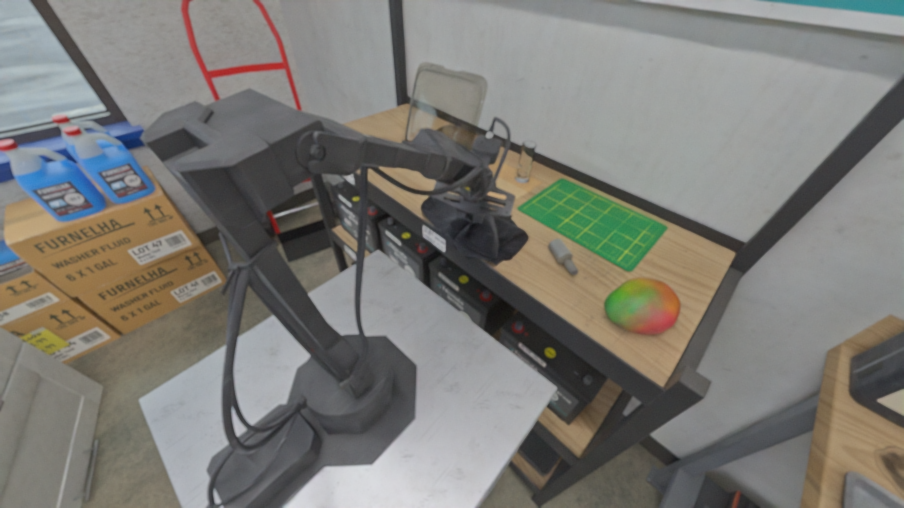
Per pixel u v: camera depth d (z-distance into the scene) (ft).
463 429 1.620
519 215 2.625
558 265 2.236
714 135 2.181
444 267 3.097
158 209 4.599
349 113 5.573
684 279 2.178
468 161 1.412
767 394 2.763
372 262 2.417
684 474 3.482
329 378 1.512
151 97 4.967
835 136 1.804
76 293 4.457
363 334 1.304
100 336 4.937
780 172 2.035
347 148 0.760
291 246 6.695
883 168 1.738
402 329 2.017
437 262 3.145
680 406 1.568
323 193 4.080
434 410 1.680
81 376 4.287
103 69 4.484
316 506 1.387
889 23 1.452
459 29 3.204
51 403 3.771
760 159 2.073
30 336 4.342
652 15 2.112
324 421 1.446
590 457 2.399
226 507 1.238
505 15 2.807
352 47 4.604
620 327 1.798
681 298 2.061
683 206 2.527
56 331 4.520
